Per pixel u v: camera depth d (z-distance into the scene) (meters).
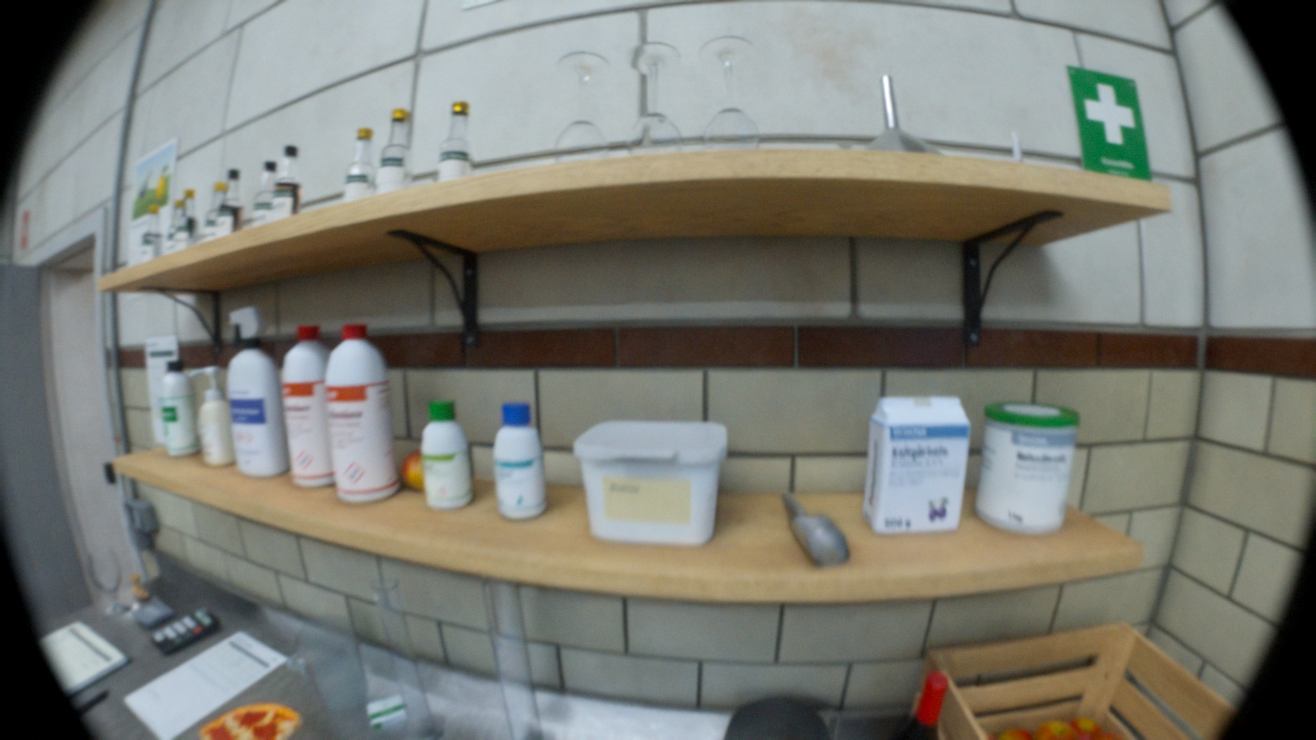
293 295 0.683
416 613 0.693
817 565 0.374
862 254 0.533
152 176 0.753
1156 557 0.479
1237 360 0.382
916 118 0.502
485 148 0.598
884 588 0.346
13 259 1.054
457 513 0.498
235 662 0.639
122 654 0.528
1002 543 0.366
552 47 0.570
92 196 0.839
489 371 0.624
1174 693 0.327
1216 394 0.419
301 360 0.531
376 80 0.620
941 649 0.508
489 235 0.511
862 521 0.462
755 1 0.524
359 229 0.424
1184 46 0.381
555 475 0.621
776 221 0.471
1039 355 0.500
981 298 0.483
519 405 0.490
